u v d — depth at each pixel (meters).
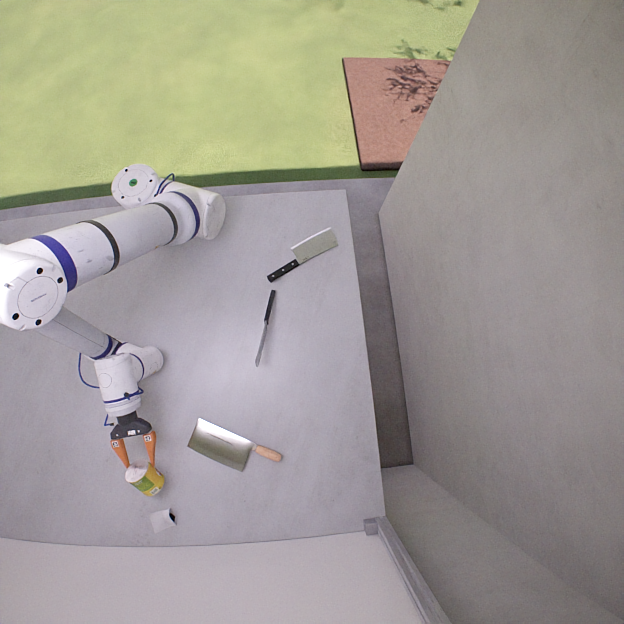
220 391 1.020
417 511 1.202
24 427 0.959
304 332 1.080
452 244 1.211
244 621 0.570
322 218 1.196
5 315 0.381
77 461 0.942
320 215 1.199
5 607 0.512
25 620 0.489
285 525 0.922
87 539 0.880
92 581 0.689
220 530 0.910
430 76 2.898
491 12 0.792
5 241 1.132
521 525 0.840
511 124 0.803
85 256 0.522
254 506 0.933
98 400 0.996
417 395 1.696
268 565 0.778
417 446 1.727
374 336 1.993
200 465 0.959
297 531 0.918
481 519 1.060
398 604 0.585
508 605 0.617
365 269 2.108
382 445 1.824
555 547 0.694
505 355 0.924
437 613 0.502
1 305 0.372
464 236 1.118
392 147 2.641
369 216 2.214
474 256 1.063
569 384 0.679
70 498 0.910
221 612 0.599
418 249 1.557
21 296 0.397
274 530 0.917
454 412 1.274
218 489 0.942
